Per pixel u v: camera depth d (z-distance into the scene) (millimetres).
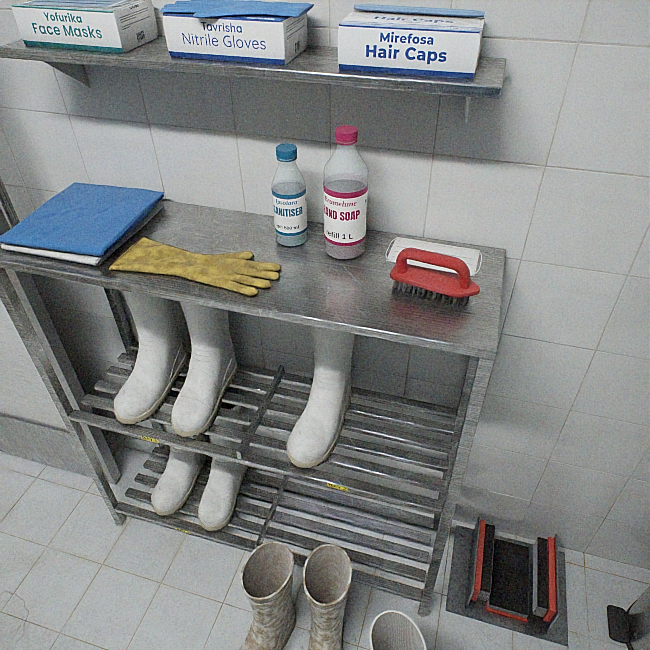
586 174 982
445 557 1701
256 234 1168
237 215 1232
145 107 1156
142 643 1522
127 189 1254
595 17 832
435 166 1054
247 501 1857
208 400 1384
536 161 993
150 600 1610
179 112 1139
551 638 1516
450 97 966
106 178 1308
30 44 988
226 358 1455
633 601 1595
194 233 1173
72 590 1635
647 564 1652
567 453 1449
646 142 921
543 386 1326
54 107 1221
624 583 1635
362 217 1039
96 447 1766
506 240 1109
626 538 1603
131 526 1791
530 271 1138
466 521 1784
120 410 1384
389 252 1109
